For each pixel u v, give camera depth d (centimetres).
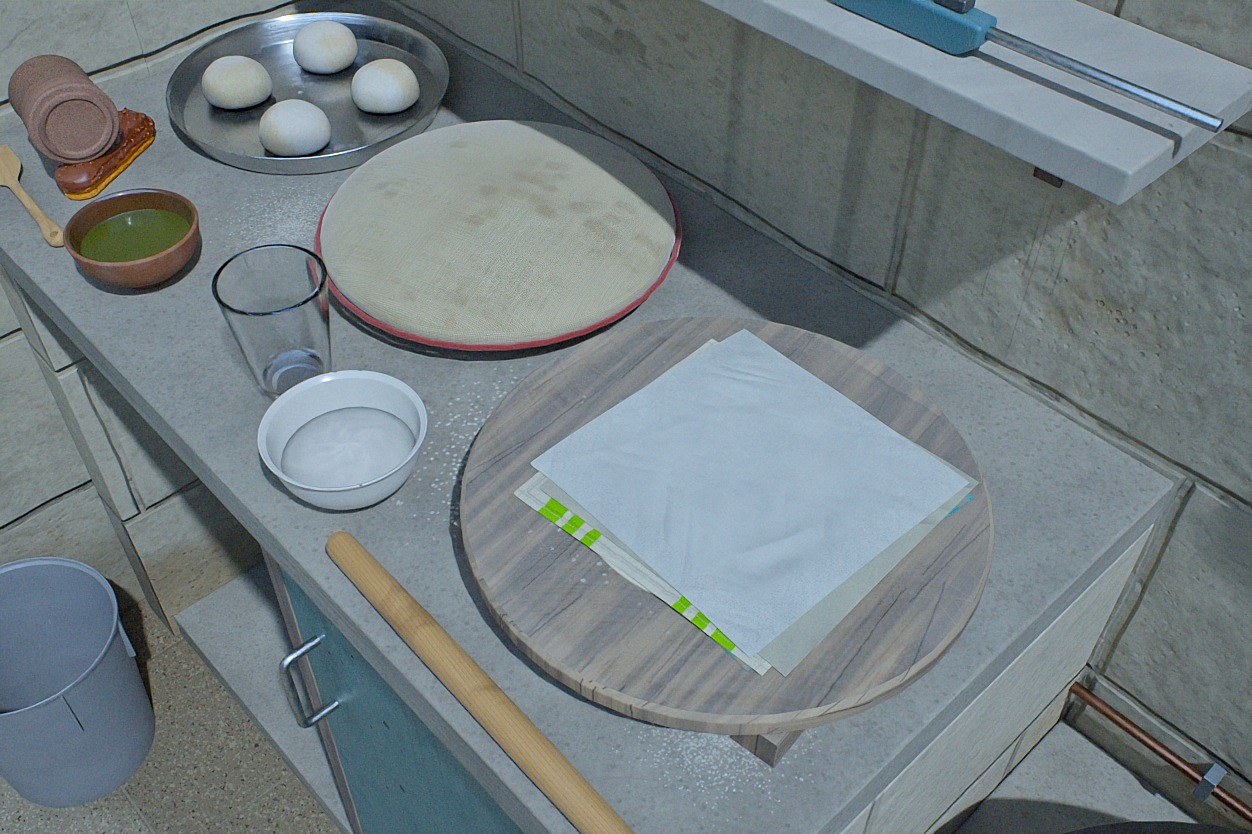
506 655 88.2
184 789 169.6
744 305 115.4
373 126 136.0
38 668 175.1
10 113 137.2
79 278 117.7
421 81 142.6
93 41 139.3
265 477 100.1
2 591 164.5
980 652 88.6
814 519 89.5
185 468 169.6
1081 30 82.9
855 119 106.8
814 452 94.2
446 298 107.3
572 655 82.1
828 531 88.7
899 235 109.7
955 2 78.7
